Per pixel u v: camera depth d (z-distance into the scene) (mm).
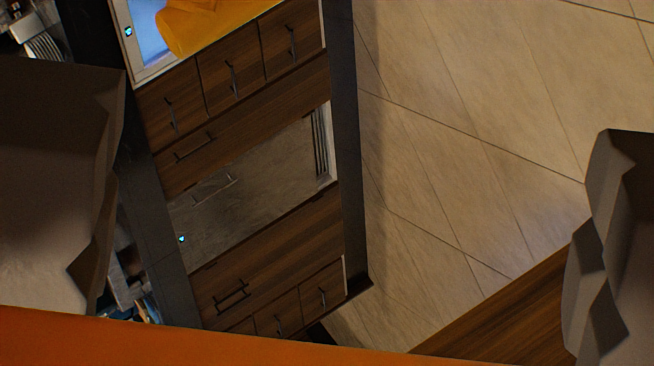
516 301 4189
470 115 4759
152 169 5026
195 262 5773
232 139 5255
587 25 3735
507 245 5116
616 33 3626
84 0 4160
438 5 4494
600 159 121
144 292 5933
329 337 8383
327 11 5084
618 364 113
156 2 4759
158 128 4927
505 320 4165
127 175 4962
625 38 3600
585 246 125
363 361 73
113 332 73
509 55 4247
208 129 5114
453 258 5711
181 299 5852
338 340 8287
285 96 5250
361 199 6312
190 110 4960
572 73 3959
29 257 109
